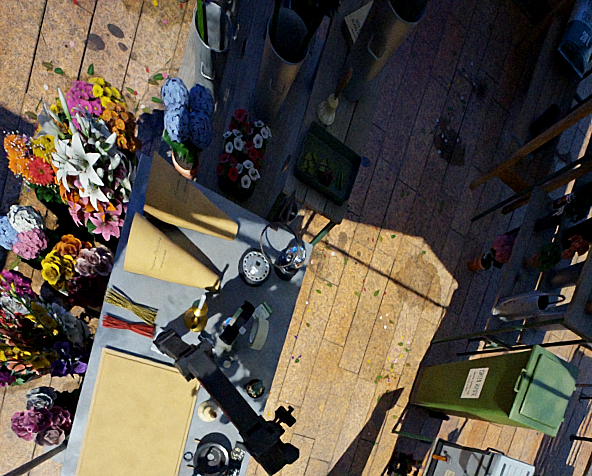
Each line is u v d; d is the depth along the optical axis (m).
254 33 1.177
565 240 2.030
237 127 1.093
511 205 2.304
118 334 0.908
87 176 0.888
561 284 2.013
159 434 0.974
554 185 2.046
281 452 0.623
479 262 2.254
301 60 1.041
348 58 0.999
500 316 1.929
